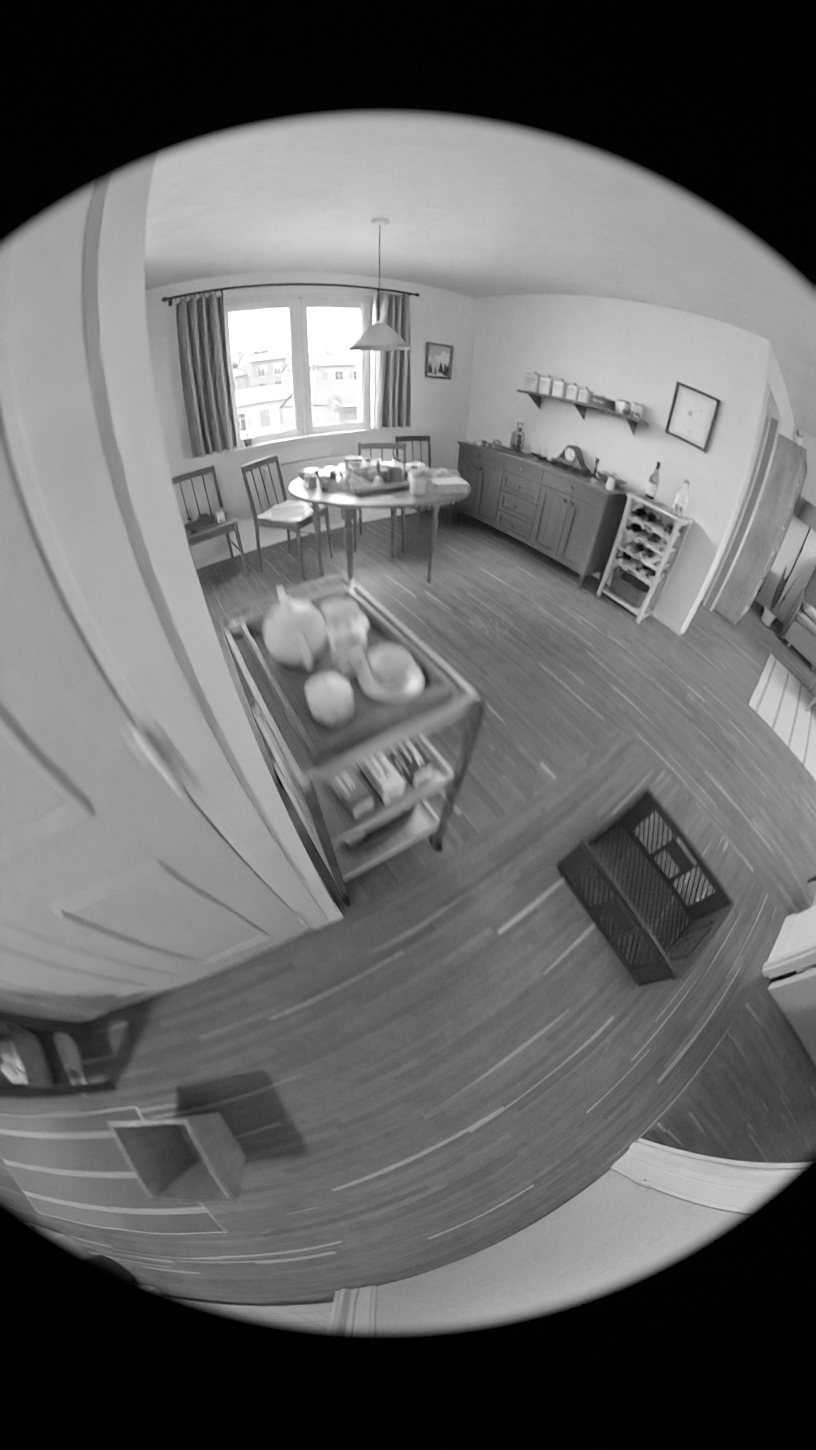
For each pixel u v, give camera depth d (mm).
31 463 121
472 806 1436
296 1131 655
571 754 1592
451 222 609
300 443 2519
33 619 190
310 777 624
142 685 280
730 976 833
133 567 214
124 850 403
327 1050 860
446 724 1707
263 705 727
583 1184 408
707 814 1340
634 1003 876
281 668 823
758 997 718
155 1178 320
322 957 1067
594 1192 344
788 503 1456
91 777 308
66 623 210
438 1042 878
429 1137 650
